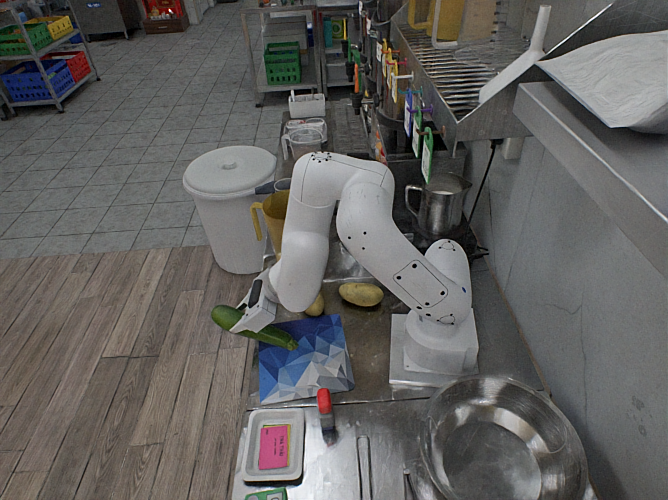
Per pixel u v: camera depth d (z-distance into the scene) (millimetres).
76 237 2672
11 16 4543
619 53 346
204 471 1537
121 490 1502
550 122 365
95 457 1596
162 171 3270
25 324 2130
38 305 2228
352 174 653
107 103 4464
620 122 301
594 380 706
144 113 4196
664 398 553
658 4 451
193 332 2035
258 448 778
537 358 909
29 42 3887
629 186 274
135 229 2704
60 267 2456
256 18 7204
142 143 3672
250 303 852
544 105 377
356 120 1804
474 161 1221
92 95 4678
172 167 3311
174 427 1671
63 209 2930
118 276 2370
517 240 968
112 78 5104
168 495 1481
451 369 859
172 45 6134
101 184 3166
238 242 2175
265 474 738
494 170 1076
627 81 320
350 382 874
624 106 309
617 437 656
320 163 657
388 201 624
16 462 1598
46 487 1523
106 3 6160
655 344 562
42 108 4451
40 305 2227
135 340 2015
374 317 1007
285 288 750
